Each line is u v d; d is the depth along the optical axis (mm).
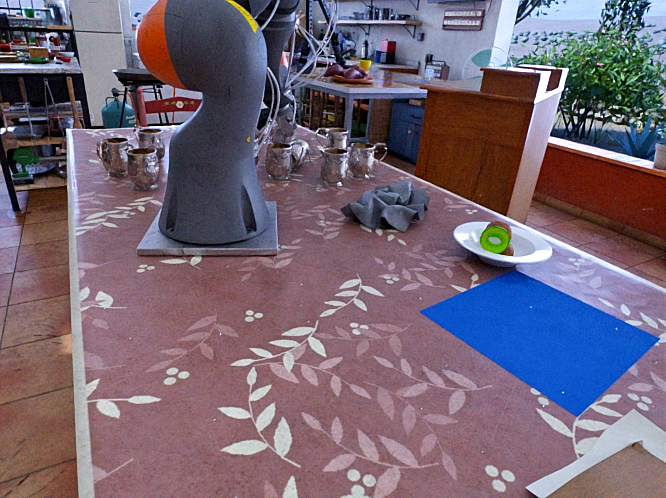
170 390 523
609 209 3124
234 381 546
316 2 6220
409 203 1110
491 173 1857
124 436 456
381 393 542
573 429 504
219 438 467
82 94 2746
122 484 406
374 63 4787
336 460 451
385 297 745
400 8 4706
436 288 782
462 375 579
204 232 841
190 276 771
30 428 1326
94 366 544
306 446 465
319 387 545
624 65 5450
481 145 1832
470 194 1930
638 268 2586
